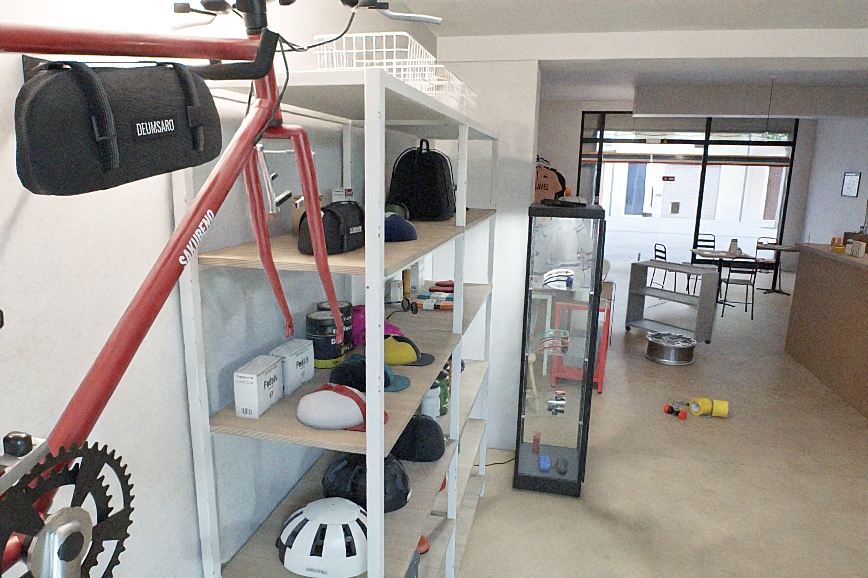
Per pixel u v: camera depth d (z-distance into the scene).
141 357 1.093
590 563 2.627
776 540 2.803
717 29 2.916
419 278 2.687
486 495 3.173
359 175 2.197
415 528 1.576
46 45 0.462
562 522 2.937
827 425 4.127
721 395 4.673
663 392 4.720
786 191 10.707
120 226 1.018
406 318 2.204
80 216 0.930
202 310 1.276
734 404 4.492
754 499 3.164
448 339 1.944
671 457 3.632
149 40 0.574
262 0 0.768
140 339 0.598
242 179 1.399
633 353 5.732
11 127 0.799
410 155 2.055
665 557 2.673
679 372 5.204
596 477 3.380
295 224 1.558
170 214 1.149
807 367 5.330
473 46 3.236
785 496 3.196
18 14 0.794
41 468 0.445
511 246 3.416
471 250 3.478
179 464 1.228
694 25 2.855
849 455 3.678
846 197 9.076
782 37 2.872
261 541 1.504
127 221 1.034
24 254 0.834
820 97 8.546
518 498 3.149
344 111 1.657
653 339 5.651
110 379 0.562
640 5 2.544
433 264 3.552
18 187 0.817
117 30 0.537
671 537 2.823
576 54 3.118
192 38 0.642
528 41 3.162
